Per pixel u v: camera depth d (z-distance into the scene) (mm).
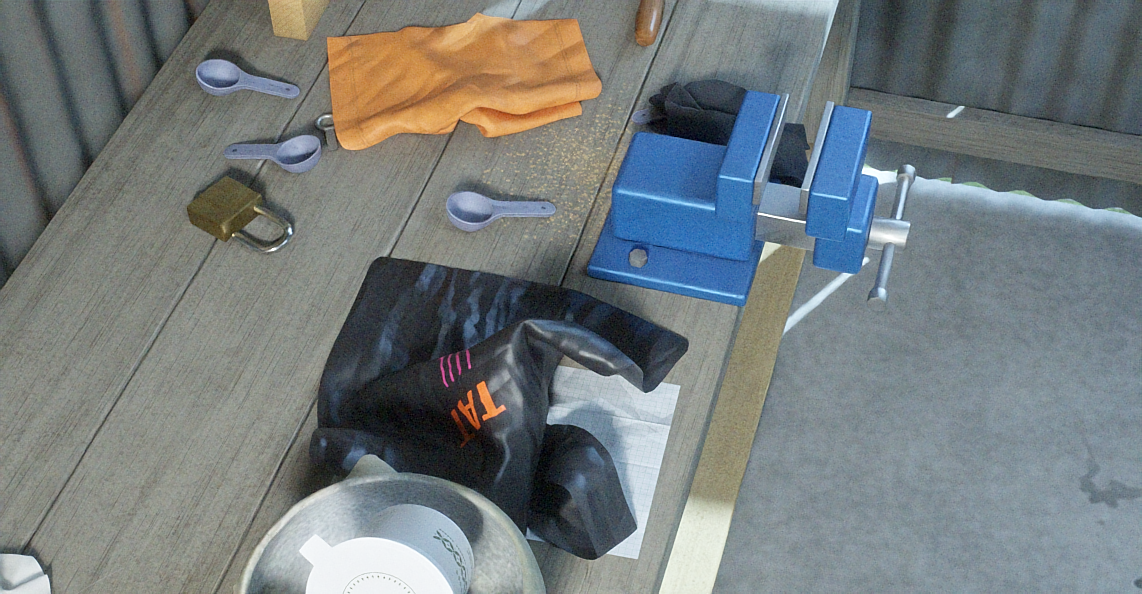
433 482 1094
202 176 1497
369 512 1131
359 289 1395
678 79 1581
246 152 1504
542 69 1583
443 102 1510
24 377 1336
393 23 1646
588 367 1231
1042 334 2550
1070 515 2318
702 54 1606
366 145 1515
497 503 1193
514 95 1520
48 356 1351
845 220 1302
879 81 2664
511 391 1207
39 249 1436
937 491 2350
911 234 2703
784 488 2357
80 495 1255
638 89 1573
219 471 1269
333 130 1533
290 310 1382
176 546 1222
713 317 1370
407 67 1587
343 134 1520
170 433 1295
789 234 1378
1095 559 2268
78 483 1263
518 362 1210
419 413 1263
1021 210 2738
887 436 2419
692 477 1293
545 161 1504
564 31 1630
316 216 1459
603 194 1473
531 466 1210
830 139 1331
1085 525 2306
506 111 1516
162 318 1379
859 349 2535
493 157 1509
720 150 1399
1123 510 2323
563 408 1305
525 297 1378
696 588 1989
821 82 2446
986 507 2330
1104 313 2578
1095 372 2496
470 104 1499
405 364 1334
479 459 1212
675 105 1502
